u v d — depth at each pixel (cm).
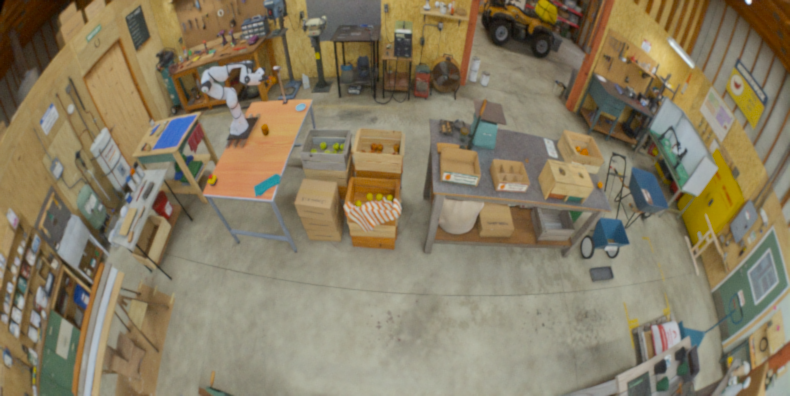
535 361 200.0
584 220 286.9
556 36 590.6
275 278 233.8
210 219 263.4
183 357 177.0
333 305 224.8
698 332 145.6
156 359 166.9
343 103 382.5
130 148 290.8
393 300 230.5
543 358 200.9
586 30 658.1
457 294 235.2
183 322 195.5
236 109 205.4
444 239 239.1
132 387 139.8
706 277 228.9
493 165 190.8
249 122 231.0
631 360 186.2
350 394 185.7
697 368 86.3
